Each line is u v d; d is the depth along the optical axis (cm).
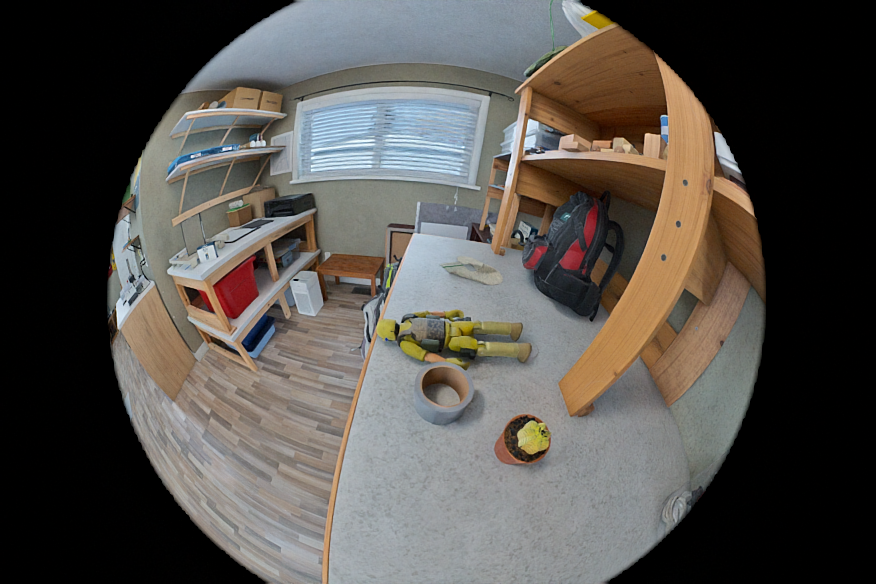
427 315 37.6
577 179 53.1
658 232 12.9
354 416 23.5
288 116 107.1
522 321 46.2
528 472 18.7
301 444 81.0
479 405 27.7
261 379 105.8
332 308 185.1
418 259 66.4
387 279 93.0
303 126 122.9
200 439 42.3
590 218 39.8
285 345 137.2
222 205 101.6
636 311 17.0
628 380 31.6
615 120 32.3
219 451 47.1
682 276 9.8
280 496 48.3
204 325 80.5
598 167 27.5
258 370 110.5
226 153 62.9
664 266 12.5
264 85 58.3
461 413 24.2
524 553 8.1
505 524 12.6
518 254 86.6
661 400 24.7
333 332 160.4
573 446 21.1
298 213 146.3
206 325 81.4
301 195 144.4
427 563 8.0
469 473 19.0
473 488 17.2
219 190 90.6
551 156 39.0
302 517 43.4
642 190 23.3
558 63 19.1
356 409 24.4
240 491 35.1
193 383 70.1
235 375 98.3
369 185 163.8
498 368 34.0
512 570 6.0
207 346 101.8
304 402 104.3
